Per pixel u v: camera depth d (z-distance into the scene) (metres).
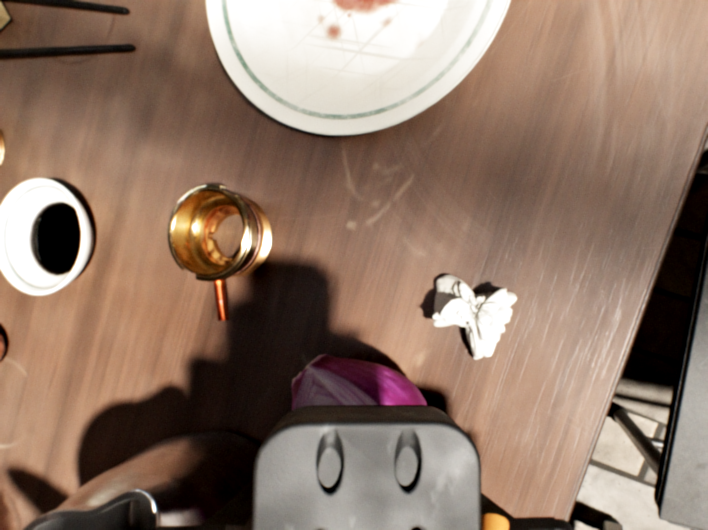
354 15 0.326
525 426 0.306
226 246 0.356
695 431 0.536
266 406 0.350
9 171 0.406
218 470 0.303
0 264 0.379
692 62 0.281
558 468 0.301
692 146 0.281
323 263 0.338
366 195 0.330
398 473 0.121
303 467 0.117
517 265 0.306
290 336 0.345
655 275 0.288
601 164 0.293
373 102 0.311
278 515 0.116
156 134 0.370
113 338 0.382
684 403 0.539
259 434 0.351
